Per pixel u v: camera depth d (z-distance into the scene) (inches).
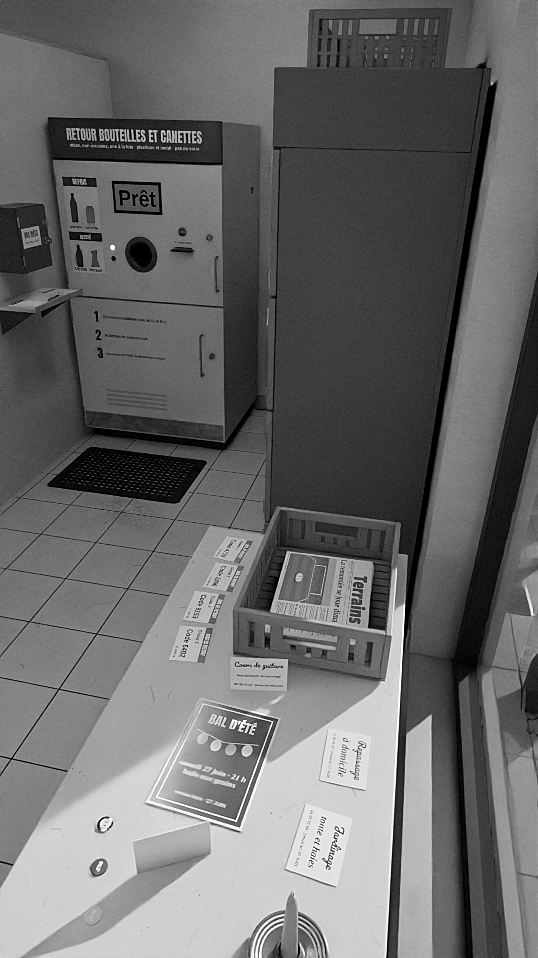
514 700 89.80
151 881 34.14
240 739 42.27
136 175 131.61
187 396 152.71
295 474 78.71
